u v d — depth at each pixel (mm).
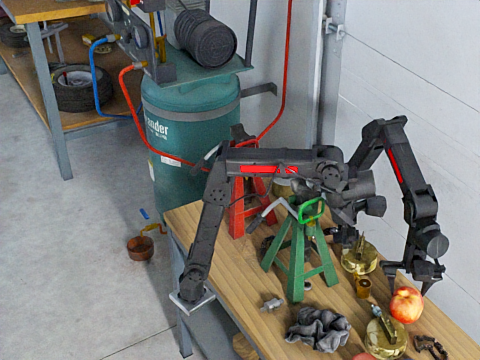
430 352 1477
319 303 1578
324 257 1588
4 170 3023
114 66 3425
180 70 2134
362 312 1564
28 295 2389
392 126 1530
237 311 1538
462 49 1453
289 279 1566
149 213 2833
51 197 2879
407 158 1494
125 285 2462
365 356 1409
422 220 1465
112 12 2073
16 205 2816
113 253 2605
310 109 2040
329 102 1999
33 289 2415
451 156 1596
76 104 2944
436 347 1490
